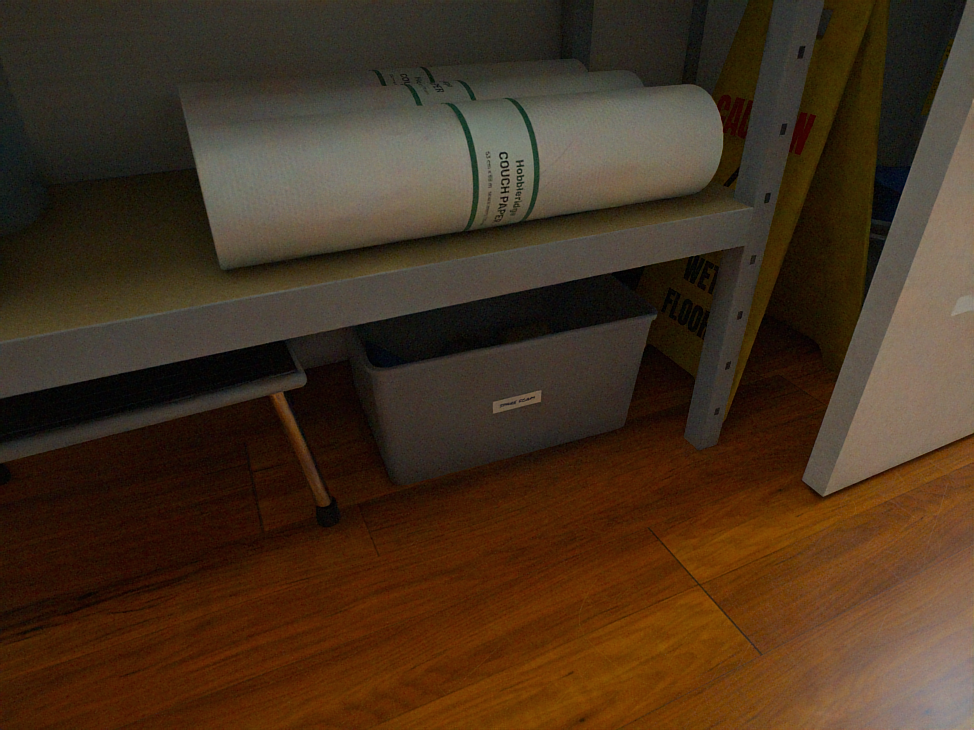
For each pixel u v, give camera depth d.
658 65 1.110
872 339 0.704
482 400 0.814
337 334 1.088
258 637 0.658
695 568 0.734
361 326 1.009
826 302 1.037
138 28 0.778
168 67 0.811
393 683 0.616
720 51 1.149
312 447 0.919
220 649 0.646
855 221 0.919
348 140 0.540
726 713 0.590
